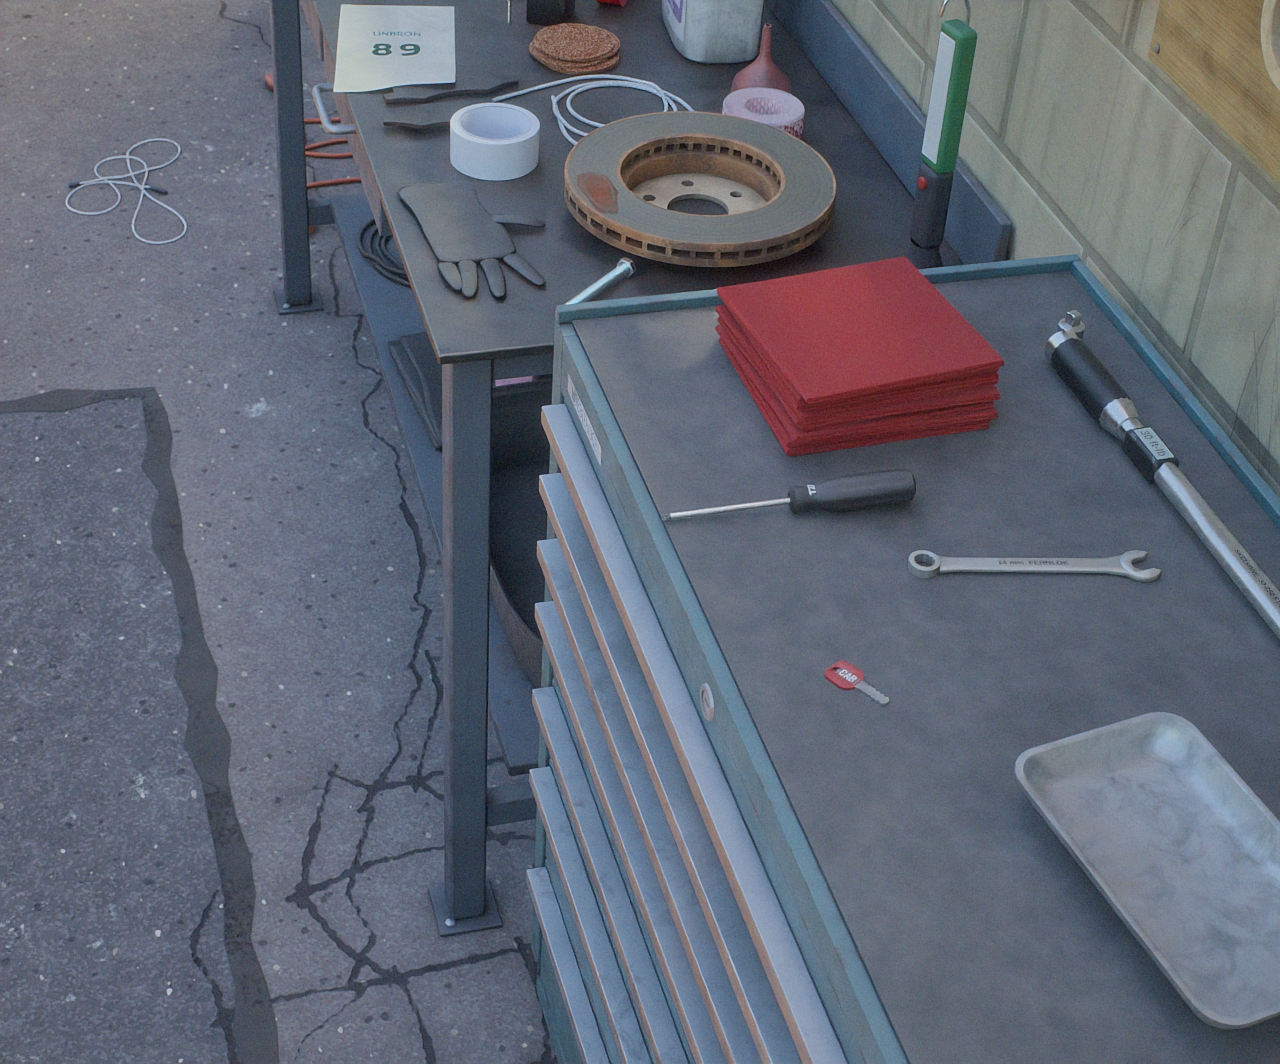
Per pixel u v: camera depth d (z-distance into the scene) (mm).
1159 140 1786
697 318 1766
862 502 1552
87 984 2444
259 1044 2392
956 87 2004
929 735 1377
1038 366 1742
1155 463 1596
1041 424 1674
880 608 1478
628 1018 1805
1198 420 1683
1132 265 1863
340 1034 2413
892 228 2233
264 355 3517
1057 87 1958
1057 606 1492
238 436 3329
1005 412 1684
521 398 2889
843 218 2243
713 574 1497
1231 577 1513
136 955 2484
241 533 3135
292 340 3558
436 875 2619
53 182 3940
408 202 2196
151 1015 2415
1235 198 1681
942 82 2012
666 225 2108
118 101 4217
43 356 3474
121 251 3755
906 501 1561
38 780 2702
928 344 1632
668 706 1478
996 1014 1194
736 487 1581
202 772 2733
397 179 2249
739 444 1625
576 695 1808
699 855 1467
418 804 2715
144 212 3870
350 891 2588
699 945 1498
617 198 2146
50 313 3579
